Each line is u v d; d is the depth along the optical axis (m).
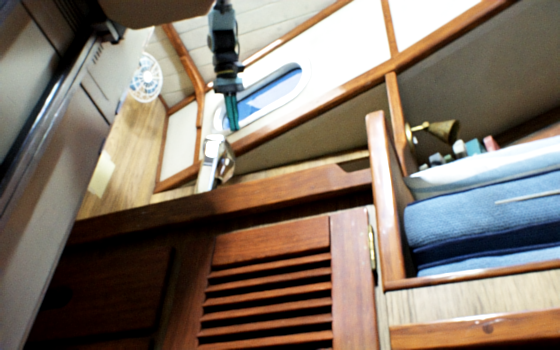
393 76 1.310
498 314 0.451
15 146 0.612
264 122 1.621
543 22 1.196
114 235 0.909
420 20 1.364
